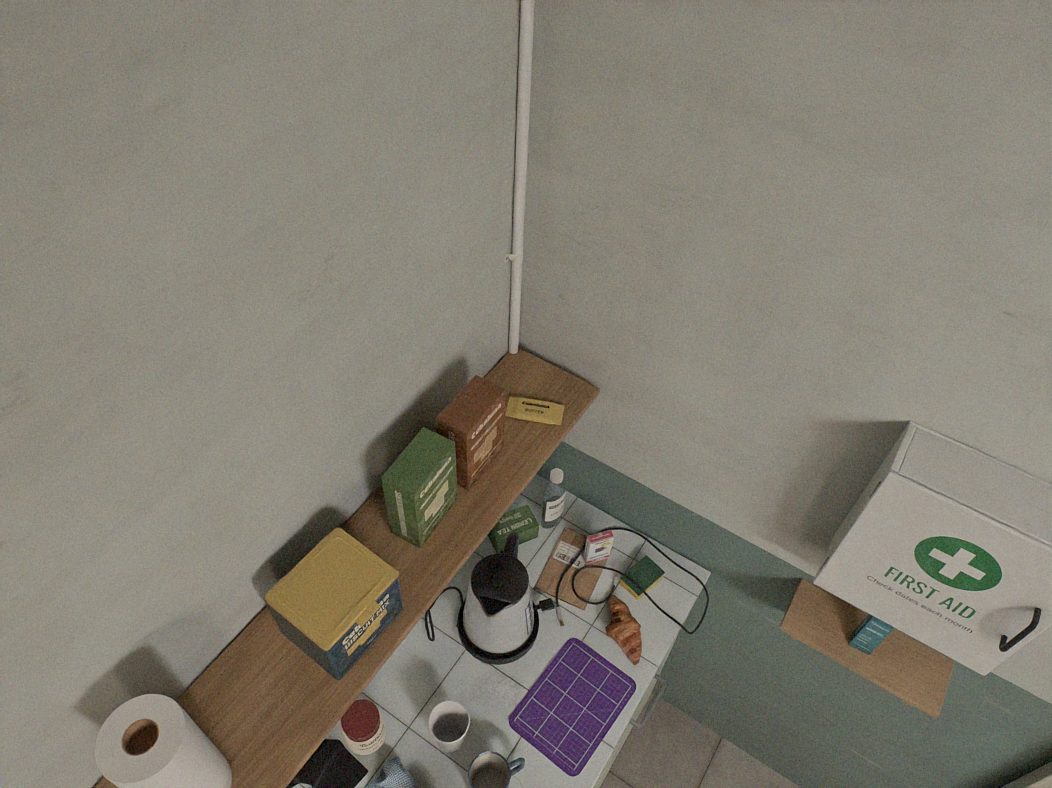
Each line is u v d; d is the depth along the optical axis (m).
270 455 1.086
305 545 1.286
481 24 1.057
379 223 1.061
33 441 0.743
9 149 0.605
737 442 1.498
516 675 1.646
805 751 2.126
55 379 0.733
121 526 0.897
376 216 1.048
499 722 1.582
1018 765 1.639
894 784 1.972
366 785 1.496
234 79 0.754
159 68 0.682
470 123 1.142
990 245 0.997
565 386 1.589
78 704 0.973
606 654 1.683
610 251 1.372
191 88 0.718
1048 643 1.373
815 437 1.376
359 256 1.056
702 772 2.298
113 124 0.669
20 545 0.785
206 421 0.941
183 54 0.696
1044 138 0.888
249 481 1.071
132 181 0.709
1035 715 1.511
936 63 0.902
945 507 1.145
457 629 1.708
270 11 0.755
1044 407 1.096
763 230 1.171
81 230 0.688
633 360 1.518
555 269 1.480
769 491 1.536
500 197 1.323
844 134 1.013
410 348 1.291
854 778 2.068
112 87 0.653
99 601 0.922
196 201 0.781
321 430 1.170
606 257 1.386
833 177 1.057
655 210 1.260
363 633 1.165
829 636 1.564
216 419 0.955
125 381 0.806
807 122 1.030
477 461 1.389
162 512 0.947
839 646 1.551
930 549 1.215
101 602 0.926
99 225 0.701
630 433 1.670
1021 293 1.013
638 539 1.873
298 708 1.151
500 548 1.821
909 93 0.938
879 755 1.925
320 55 0.835
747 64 1.026
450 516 1.377
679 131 1.145
